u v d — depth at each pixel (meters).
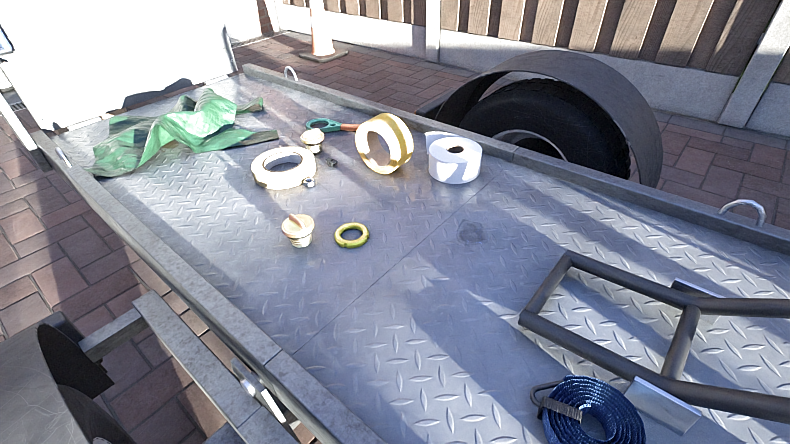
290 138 0.956
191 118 0.933
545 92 0.927
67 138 1.010
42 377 0.347
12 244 1.326
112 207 0.721
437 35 2.459
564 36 2.022
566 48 2.045
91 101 1.077
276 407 0.503
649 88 1.882
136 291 1.134
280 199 0.761
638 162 0.833
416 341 0.505
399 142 0.749
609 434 0.395
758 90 1.615
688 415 0.386
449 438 0.413
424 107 1.158
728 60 1.645
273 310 0.553
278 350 0.475
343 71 2.517
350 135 0.955
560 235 0.647
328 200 0.751
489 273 0.589
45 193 1.558
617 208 0.695
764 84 1.594
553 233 0.652
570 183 0.760
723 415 0.419
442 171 0.767
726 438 0.402
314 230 0.684
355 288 0.578
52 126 1.034
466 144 0.797
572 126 0.905
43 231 1.374
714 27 1.635
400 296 0.563
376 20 2.733
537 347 0.491
